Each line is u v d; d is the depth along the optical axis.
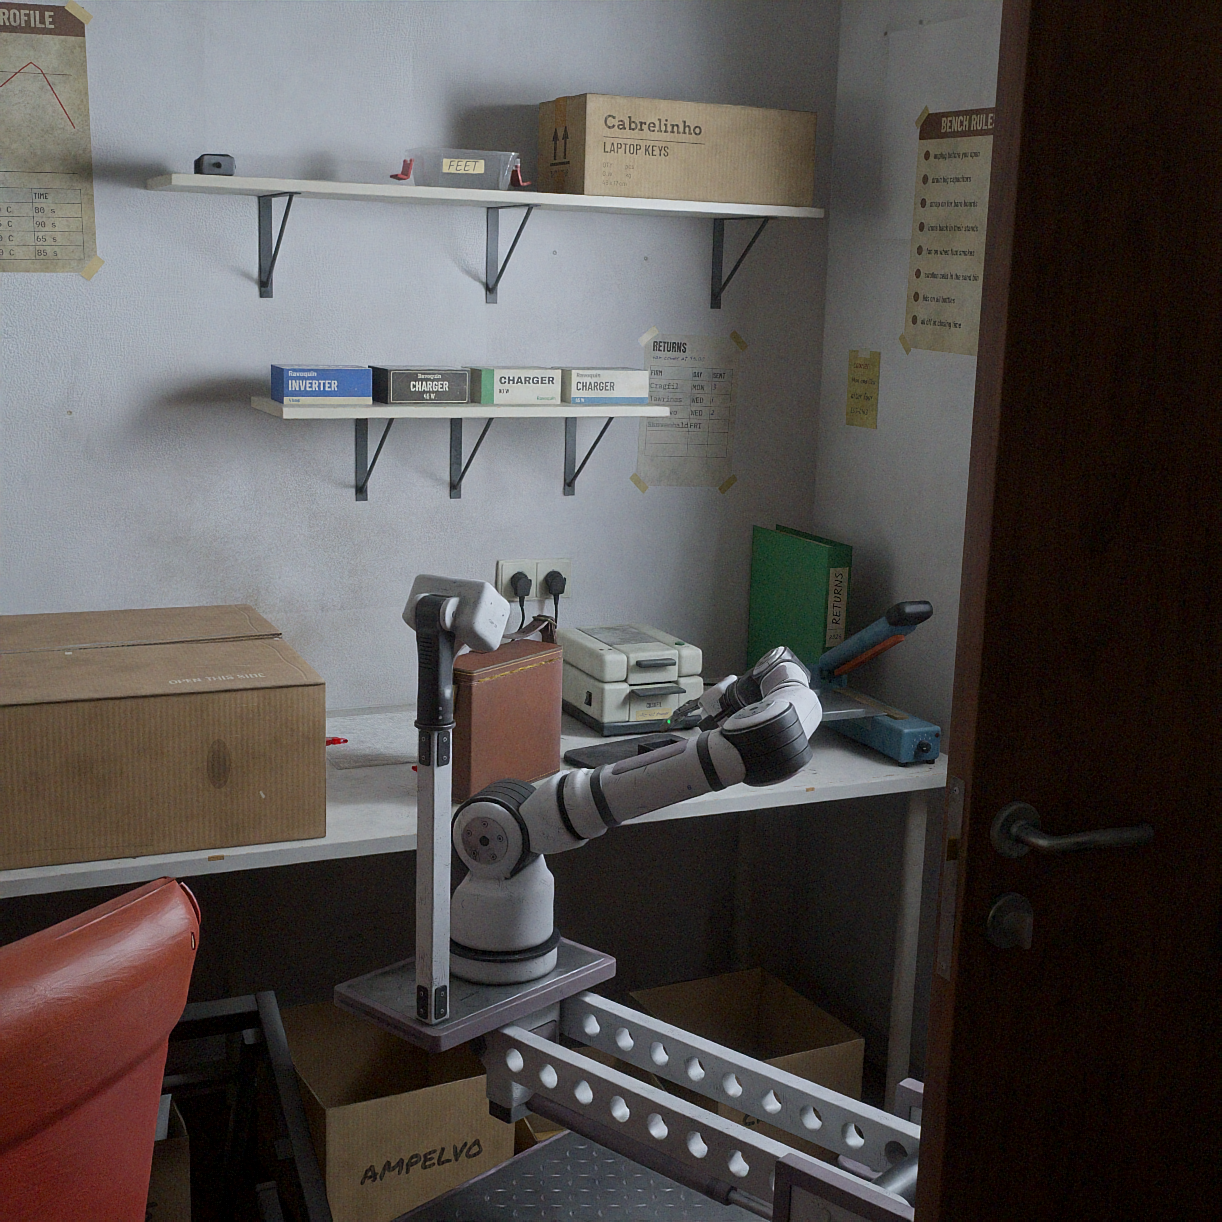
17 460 2.729
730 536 3.321
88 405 2.759
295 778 2.293
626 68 3.040
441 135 2.921
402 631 3.068
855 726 2.874
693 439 3.243
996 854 1.573
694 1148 1.990
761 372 3.279
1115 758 1.613
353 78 2.838
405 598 3.058
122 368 2.771
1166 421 1.558
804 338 3.305
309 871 3.082
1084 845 1.530
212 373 2.834
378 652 3.056
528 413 2.833
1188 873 1.684
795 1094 2.056
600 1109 2.077
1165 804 1.653
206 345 2.821
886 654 3.176
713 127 2.884
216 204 2.783
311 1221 2.148
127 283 2.748
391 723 2.927
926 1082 1.636
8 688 2.191
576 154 2.820
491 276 3.006
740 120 2.904
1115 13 1.446
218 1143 2.899
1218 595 1.628
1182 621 1.615
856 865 3.315
